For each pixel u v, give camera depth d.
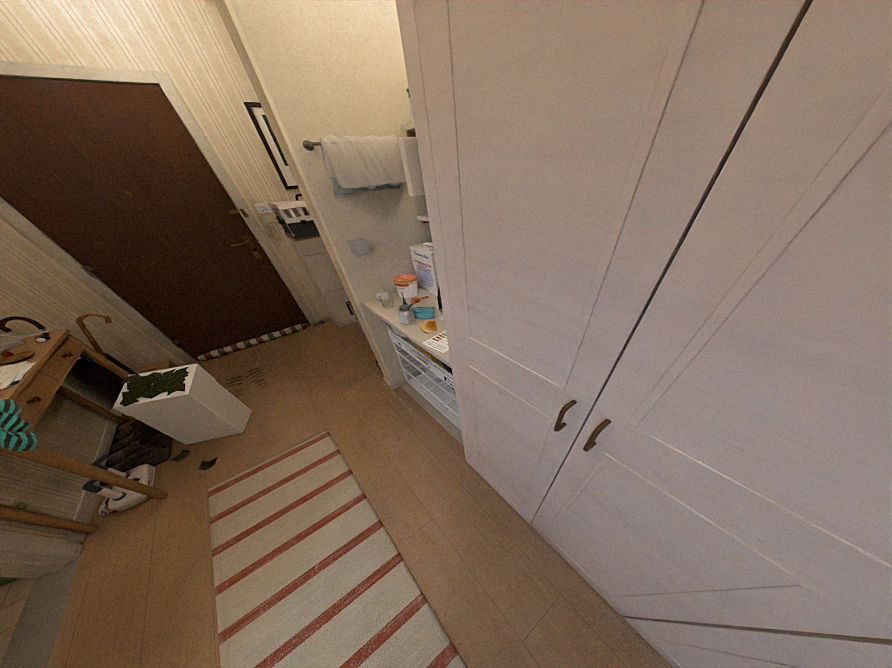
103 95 1.398
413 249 1.259
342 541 1.107
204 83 1.558
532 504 0.947
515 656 0.824
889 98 0.142
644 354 0.327
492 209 0.384
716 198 0.212
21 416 0.960
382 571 1.016
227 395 1.584
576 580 0.963
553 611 0.900
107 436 1.611
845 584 0.294
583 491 0.622
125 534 1.185
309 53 0.786
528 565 1.007
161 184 1.672
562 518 0.807
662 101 0.204
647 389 0.350
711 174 0.207
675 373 0.308
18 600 1.016
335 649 0.857
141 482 1.324
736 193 0.202
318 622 0.911
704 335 0.266
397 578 0.996
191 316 2.129
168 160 1.637
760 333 0.235
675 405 0.333
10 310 1.582
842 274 0.186
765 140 0.180
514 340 0.511
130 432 1.628
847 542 0.270
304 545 1.103
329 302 2.417
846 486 0.247
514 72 0.270
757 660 0.472
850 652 0.333
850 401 0.216
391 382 1.795
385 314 1.193
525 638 0.854
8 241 1.472
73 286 1.694
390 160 0.971
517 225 0.366
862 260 0.177
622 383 0.375
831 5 0.142
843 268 0.184
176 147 1.627
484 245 0.435
